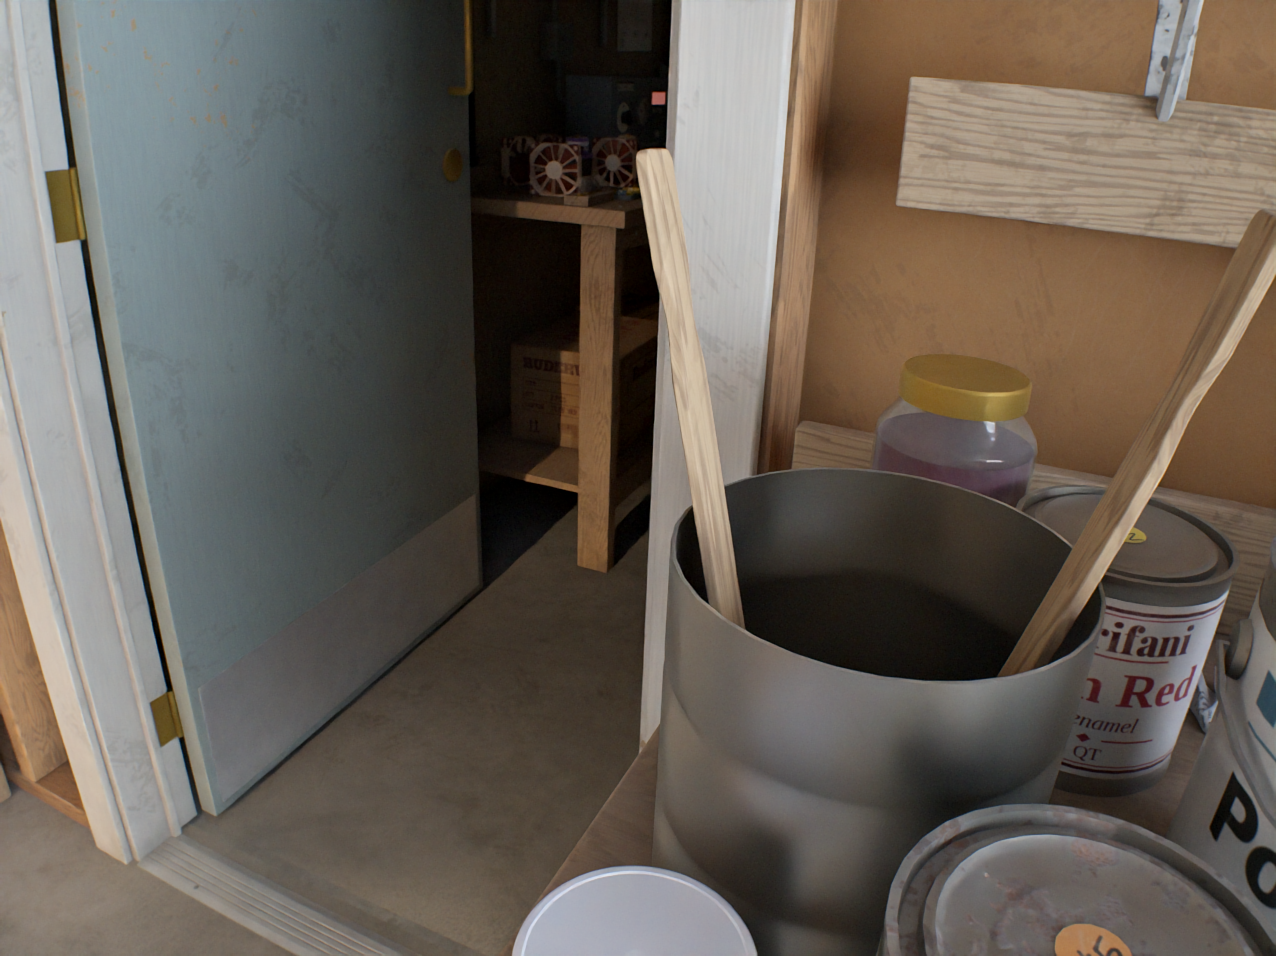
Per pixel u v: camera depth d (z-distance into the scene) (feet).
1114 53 1.931
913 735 0.877
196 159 4.038
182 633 4.481
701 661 0.997
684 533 1.175
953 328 2.293
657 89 8.914
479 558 7.160
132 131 3.700
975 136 1.794
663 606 2.518
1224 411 2.083
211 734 4.775
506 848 4.881
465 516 6.843
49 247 3.570
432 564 6.539
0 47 3.229
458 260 6.146
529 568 7.675
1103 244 2.078
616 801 1.434
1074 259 2.117
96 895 4.388
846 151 2.254
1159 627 1.325
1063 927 0.754
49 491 3.817
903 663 1.403
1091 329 2.153
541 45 8.264
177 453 4.265
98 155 3.577
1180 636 1.334
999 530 1.236
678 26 2.018
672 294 1.047
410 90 5.335
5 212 3.400
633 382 8.087
